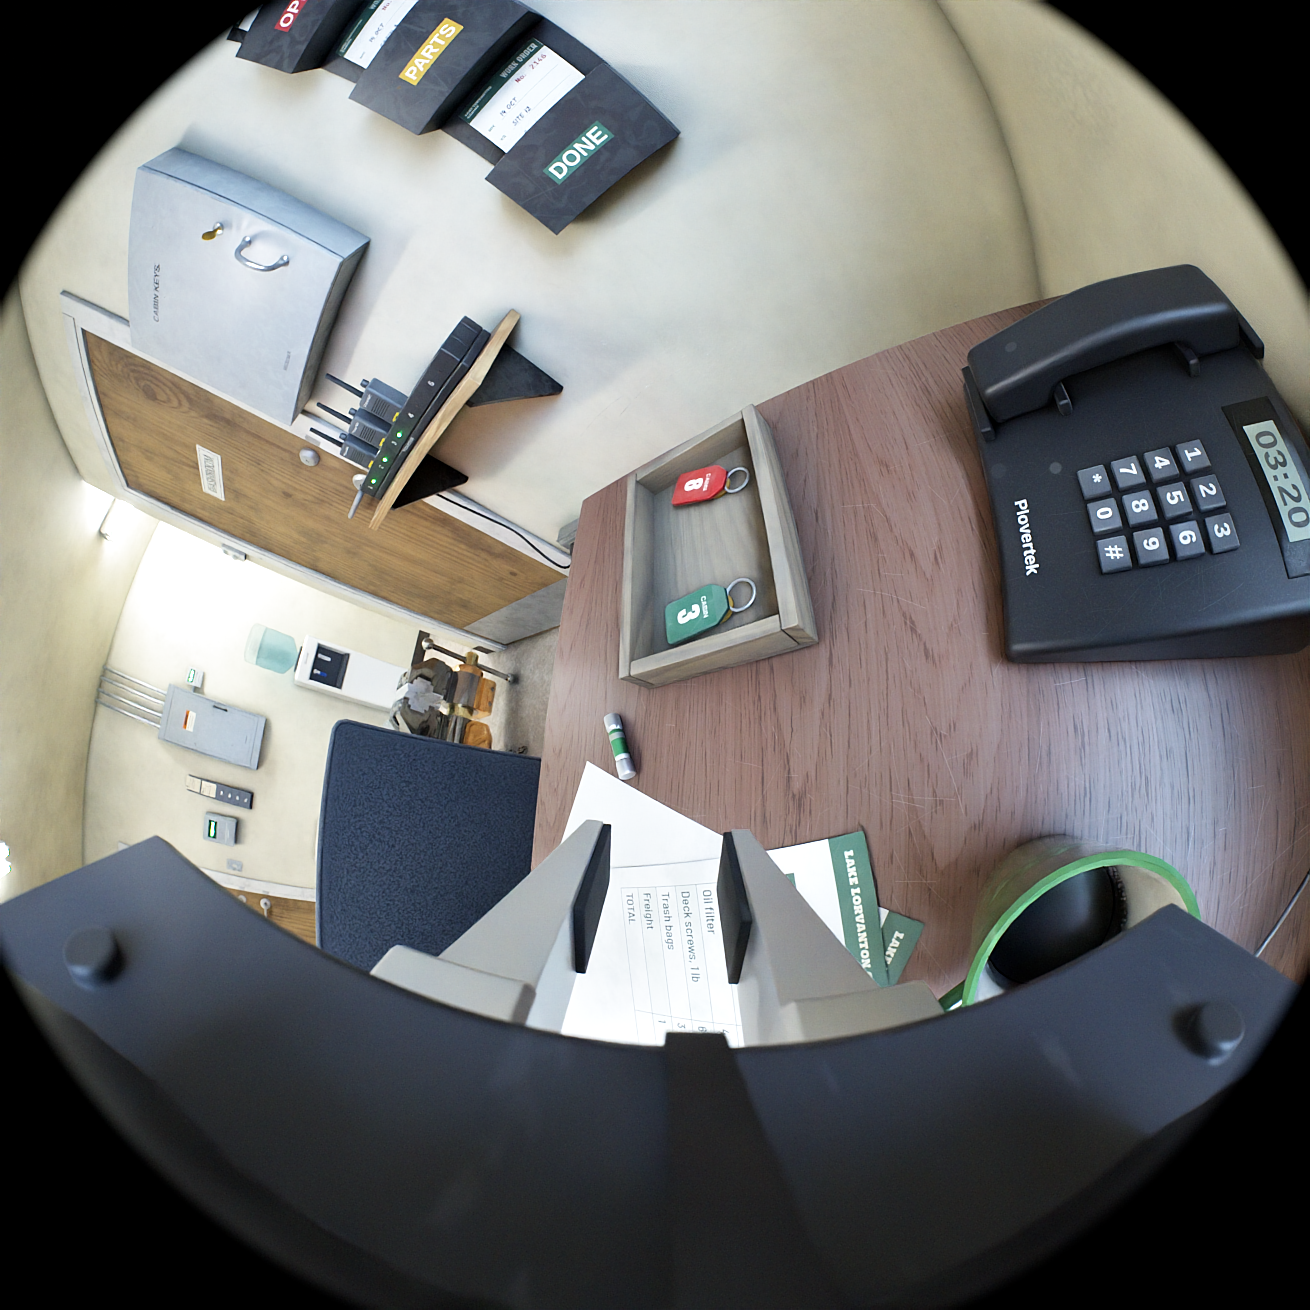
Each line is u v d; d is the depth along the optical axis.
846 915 0.177
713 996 0.202
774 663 0.262
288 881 1.845
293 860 1.926
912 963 0.146
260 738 1.913
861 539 0.246
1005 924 0.074
